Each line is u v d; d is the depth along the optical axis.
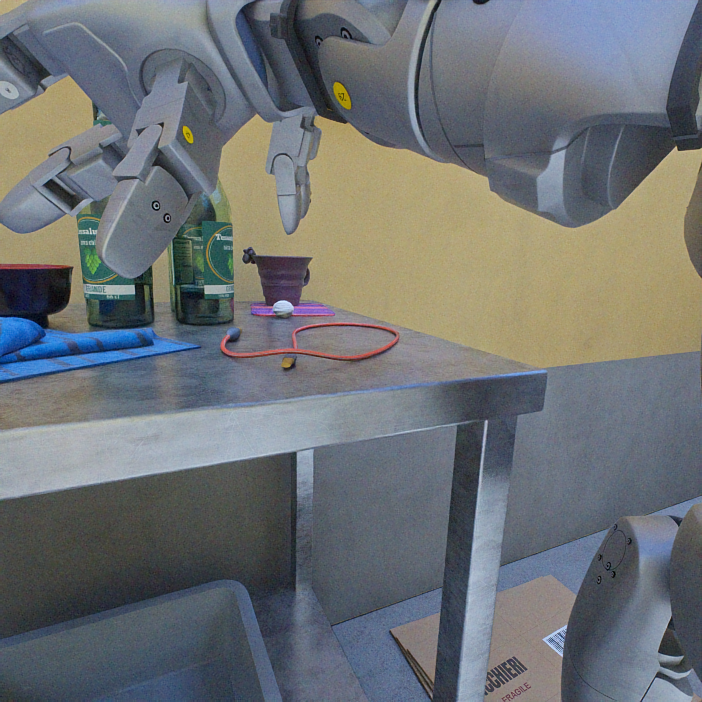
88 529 0.842
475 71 0.111
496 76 0.101
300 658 0.827
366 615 1.182
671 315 1.508
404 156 0.962
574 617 0.459
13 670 0.680
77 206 0.259
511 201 0.127
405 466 1.144
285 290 0.753
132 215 0.156
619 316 1.390
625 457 1.567
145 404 0.271
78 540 0.839
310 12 0.149
